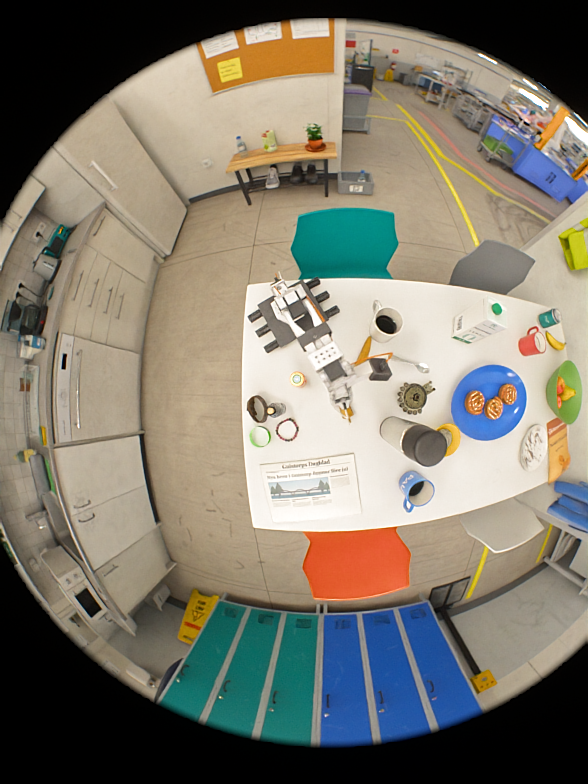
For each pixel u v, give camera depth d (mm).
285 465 598
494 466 600
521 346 608
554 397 530
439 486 598
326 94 565
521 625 521
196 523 1279
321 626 955
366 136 1568
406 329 632
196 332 1379
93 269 699
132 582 663
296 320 607
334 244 760
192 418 1337
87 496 622
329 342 360
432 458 346
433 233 1437
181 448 1322
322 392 619
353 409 616
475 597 1194
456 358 625
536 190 1579
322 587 553
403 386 611
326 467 597
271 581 1244
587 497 383
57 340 519
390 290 641
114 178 472
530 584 980
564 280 596
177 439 1326
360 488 599
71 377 640
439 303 638
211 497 1297
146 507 1130
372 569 628
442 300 639
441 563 1249
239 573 1247
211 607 1064
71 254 496
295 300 361
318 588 546
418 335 630
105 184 433
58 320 499
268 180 1262
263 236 1432
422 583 1234
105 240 715
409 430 405
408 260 1414
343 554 734
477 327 498
